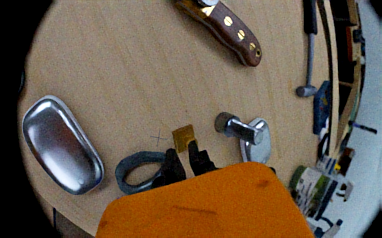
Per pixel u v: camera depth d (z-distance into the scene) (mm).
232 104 251
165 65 177
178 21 171
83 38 117
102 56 135
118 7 128
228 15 177
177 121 204
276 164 395
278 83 312
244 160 284
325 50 460
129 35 145
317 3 374
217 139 250
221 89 232
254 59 219
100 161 141
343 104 2138
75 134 116
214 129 242
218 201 66
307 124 464
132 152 177
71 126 113
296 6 304
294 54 330
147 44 159
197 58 198
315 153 625
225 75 230
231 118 227
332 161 652
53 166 102
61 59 108
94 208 156
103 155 157
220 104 237
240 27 192
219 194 70
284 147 397
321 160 659
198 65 202
